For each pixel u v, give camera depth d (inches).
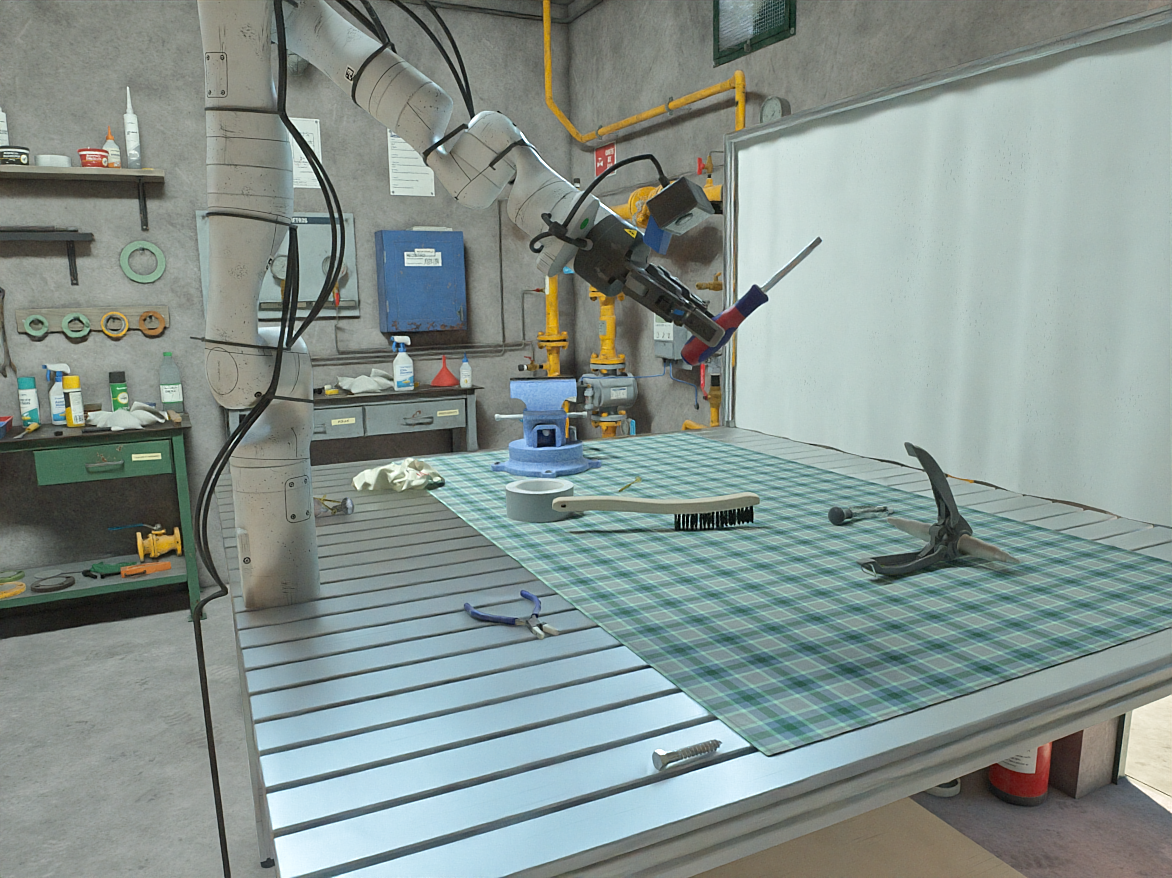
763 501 58.07
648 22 138.93
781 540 48.94
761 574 43.13
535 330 171.37
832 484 62.79
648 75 140.55
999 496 58.51
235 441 36.97
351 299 149.74
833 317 76.02
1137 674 32.01
